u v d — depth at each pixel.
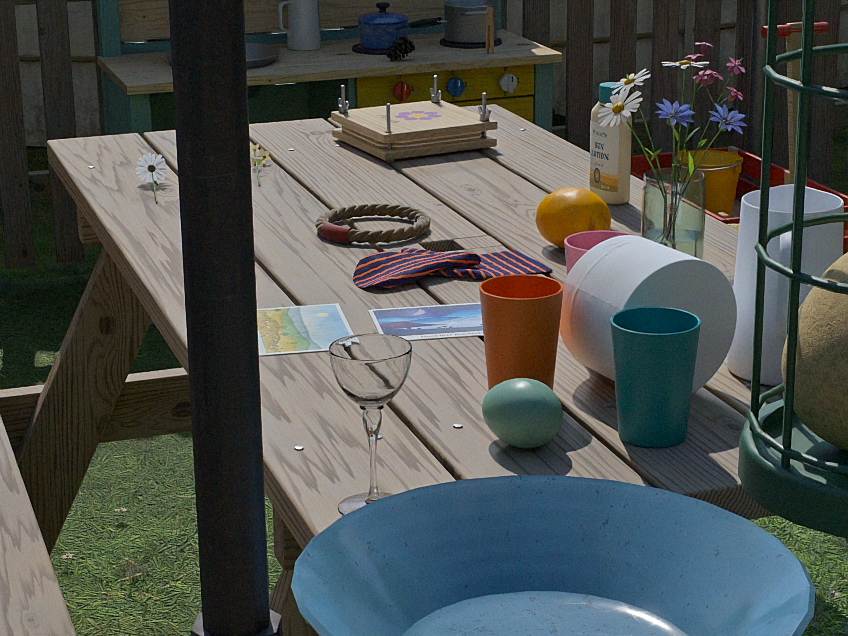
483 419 1.627
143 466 3.387
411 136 2.563
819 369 0.449
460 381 1.720
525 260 2.089
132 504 3.224
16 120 4.342
